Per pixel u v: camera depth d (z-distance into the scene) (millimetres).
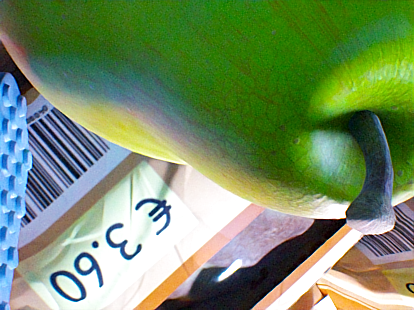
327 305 595
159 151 136
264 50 101
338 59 98
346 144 105
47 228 363
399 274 537
